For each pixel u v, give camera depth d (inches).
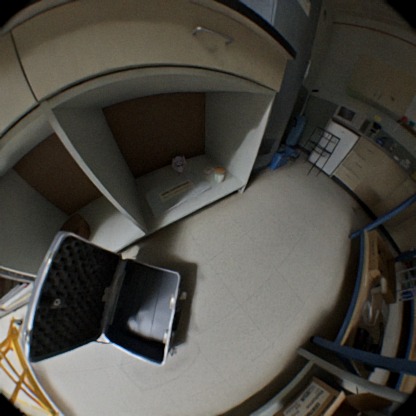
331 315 11.28
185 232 25.83
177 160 28.73
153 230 21.35
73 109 4.35
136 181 30.79
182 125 27.70
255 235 25.65
